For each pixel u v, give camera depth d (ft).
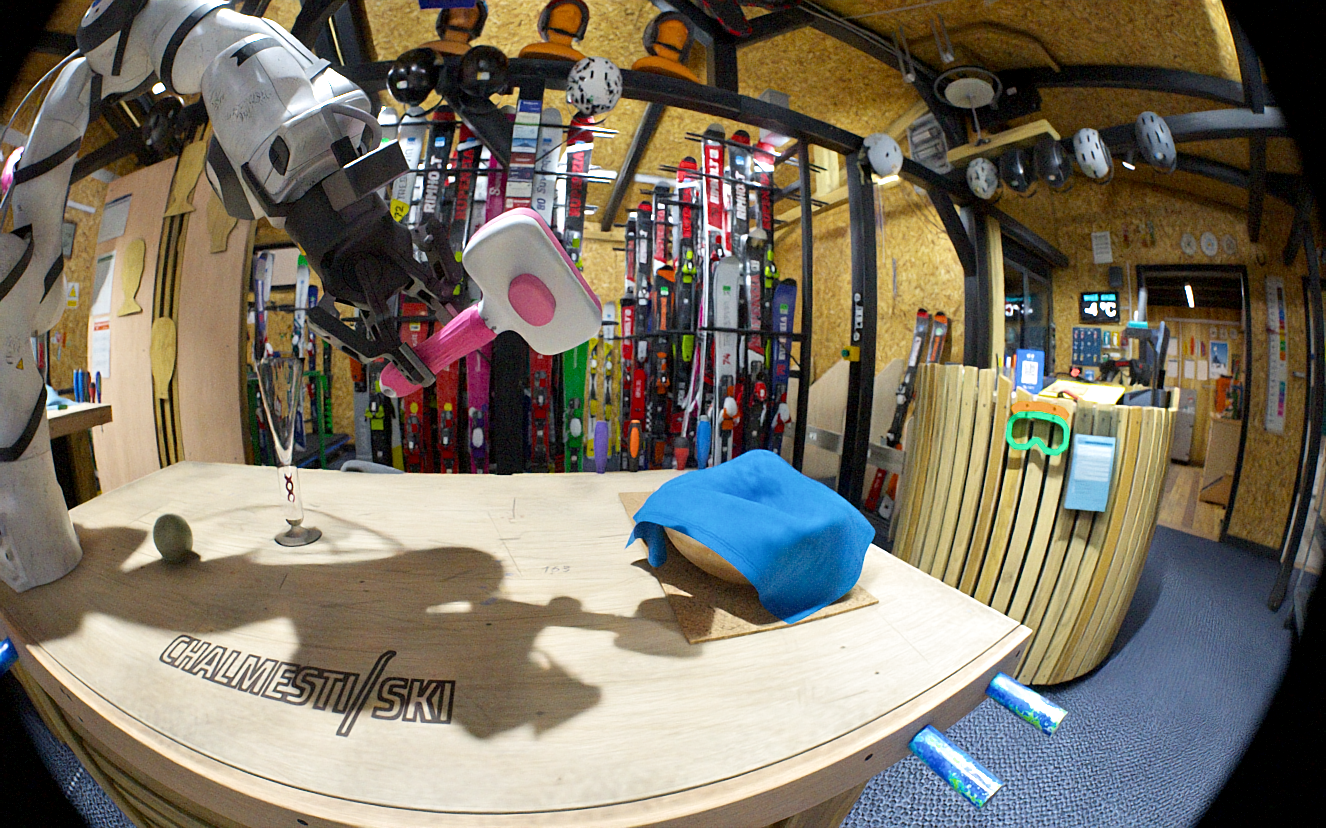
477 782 0.556
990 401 3.463
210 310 3.566
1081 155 3.518
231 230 3.516
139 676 0.359
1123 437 2.285
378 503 1.940
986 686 0.800
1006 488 3.229
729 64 5.135
